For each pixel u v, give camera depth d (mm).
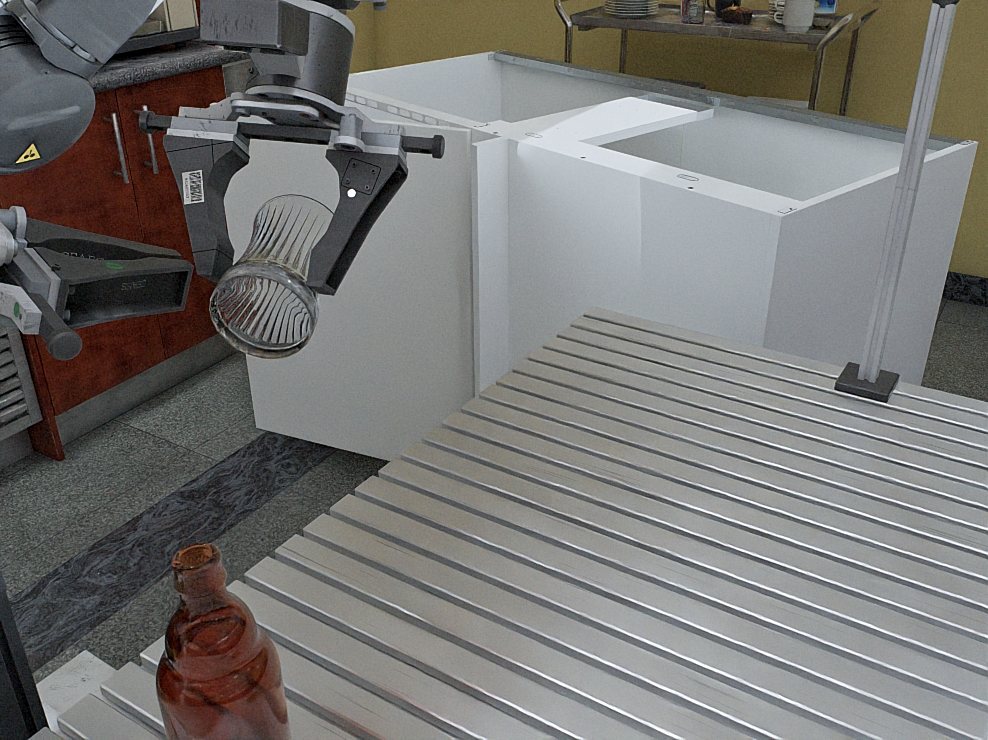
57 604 1924
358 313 2071
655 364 1169
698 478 953
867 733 674
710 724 682
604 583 815
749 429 1034
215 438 2477
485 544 869
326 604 795
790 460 980
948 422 1049
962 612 781
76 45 713
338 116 544
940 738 669
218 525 2151
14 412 2257
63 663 1782
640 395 1102
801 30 2745
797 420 1050
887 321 1063
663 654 750
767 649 746
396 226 1932
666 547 858
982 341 2945
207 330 2707
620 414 1064
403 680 720
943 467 967
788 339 1475
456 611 786
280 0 459
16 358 2227
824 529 886
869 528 880
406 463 980
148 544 2092
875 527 881
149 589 1962
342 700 703
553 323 1787
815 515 898
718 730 677
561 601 796
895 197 1005
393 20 3946
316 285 520
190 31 2466
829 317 1540
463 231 1873
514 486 943
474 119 2532
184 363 2743
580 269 1683
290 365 2222
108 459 2392
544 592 806
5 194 2087
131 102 2307
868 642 752
